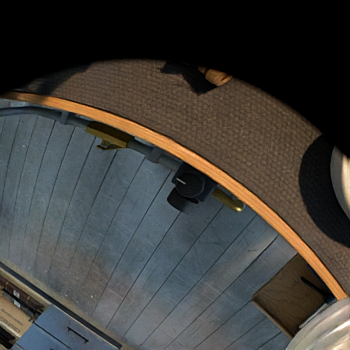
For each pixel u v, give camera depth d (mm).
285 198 165
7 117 863
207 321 1424
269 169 153
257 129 131
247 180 170
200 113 140
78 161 1014
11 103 785
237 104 120
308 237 177
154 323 1605
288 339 1254
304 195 153
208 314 1388
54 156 1022
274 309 454
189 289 1327
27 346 1463
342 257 169
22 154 1050
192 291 1328
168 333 1616
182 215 1054
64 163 1042
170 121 155
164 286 1380
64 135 916
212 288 1263
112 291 1557
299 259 361
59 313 1689
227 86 110
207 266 1188
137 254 1303
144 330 1684
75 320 1745
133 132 175
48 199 1237
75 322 1710
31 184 1192
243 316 1295
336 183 115
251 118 125
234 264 1117
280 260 990
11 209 1372
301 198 156
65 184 1135
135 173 982
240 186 178
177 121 153
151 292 1445
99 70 125
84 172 1054
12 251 1648
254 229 952
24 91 151
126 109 157
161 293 1421
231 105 123
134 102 149
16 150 1035
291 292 411
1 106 801
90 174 1053
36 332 1539
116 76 129
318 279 351
